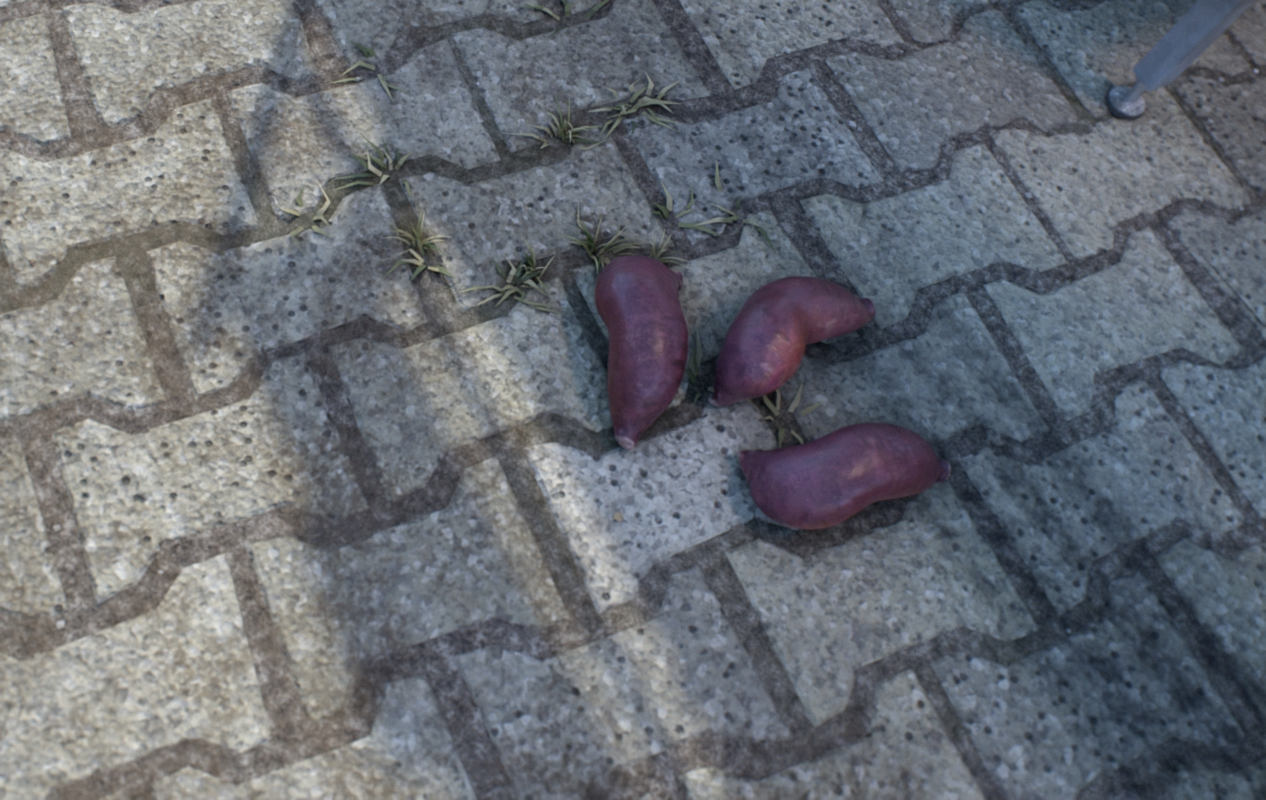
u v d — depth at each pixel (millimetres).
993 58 1338
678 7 1319
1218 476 1131
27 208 1108
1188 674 1036
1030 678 1017
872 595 1034
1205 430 1150
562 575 1012
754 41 1308
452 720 948
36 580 957
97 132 1157
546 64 1259
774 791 950
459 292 1122
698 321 1138
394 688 952
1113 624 1048
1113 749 998
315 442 1038
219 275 1100
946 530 1071
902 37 1338
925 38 1341
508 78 1244
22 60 1182
